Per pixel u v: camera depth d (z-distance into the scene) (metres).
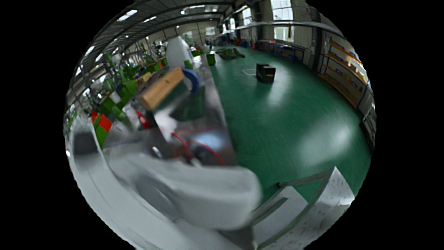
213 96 0.364
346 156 0.543
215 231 0.099
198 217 0.052
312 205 0.134
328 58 1.406
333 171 0.170
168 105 0.240
